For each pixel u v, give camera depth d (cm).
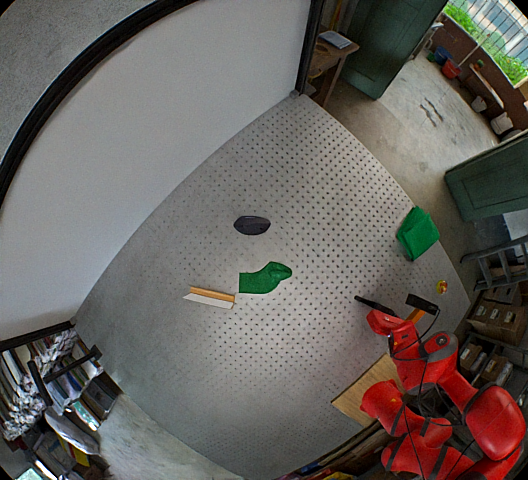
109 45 14.8
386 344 65.4
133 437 129.8
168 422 63.1
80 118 22.5
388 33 78.9
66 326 59.4
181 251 67.7
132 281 67.0
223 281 67.1
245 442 62.6
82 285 59.0
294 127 70.4
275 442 62.6
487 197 103.7
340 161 69.6
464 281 140.2
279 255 67.6
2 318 23.3
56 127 19.2
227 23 26.5
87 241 47.8
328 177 69.2
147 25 15.8
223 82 43.1
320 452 61.9
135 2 27.4
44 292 40.0
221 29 27.3
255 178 69.1
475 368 97.3
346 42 74.1
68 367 45.6
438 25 76.2
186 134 50.8
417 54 144.2
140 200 57.6
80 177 31.9
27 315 35.1
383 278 67.0
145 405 63.6
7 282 23.4
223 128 61.6
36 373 29.1
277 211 68.4
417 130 149.1
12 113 22.1
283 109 70.9
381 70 115.7
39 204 25.3
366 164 69.5
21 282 28.7
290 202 68.6
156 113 36.7
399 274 67.1
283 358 65.4
